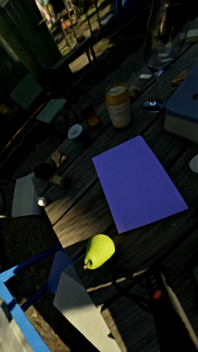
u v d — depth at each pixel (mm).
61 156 362
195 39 319
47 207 327
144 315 154
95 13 4969
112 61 1893
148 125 287
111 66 1848
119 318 165
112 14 2703
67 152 374
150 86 333
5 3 1221
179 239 176
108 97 223
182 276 155
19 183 941
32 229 1228
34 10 1378
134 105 331
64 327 728
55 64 1949
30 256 1106
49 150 1611
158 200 207
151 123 290
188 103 182
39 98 2245
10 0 1219
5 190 1791
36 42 1691
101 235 203
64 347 674
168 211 192
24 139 2129
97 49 2471
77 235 258
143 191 225
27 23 1460
